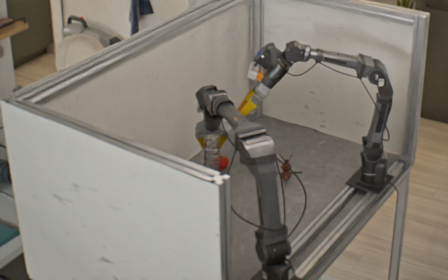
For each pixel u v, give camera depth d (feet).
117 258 6.244
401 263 11.778
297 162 9.159
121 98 7.911
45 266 6.907
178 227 5.700
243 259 7.443
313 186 8.675
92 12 13.225
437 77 15.801
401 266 11.709
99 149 5.930
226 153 9.341
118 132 7.983
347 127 9.635
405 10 8.648
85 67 7.151
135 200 5.874
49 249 6.776
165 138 8.729
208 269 5.654
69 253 6.636
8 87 10.088
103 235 6.260
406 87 9.004
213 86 7.715
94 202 6.185
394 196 13.540
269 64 8.022
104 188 6.047
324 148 9.468
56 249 6.717
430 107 16.090
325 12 9.304
